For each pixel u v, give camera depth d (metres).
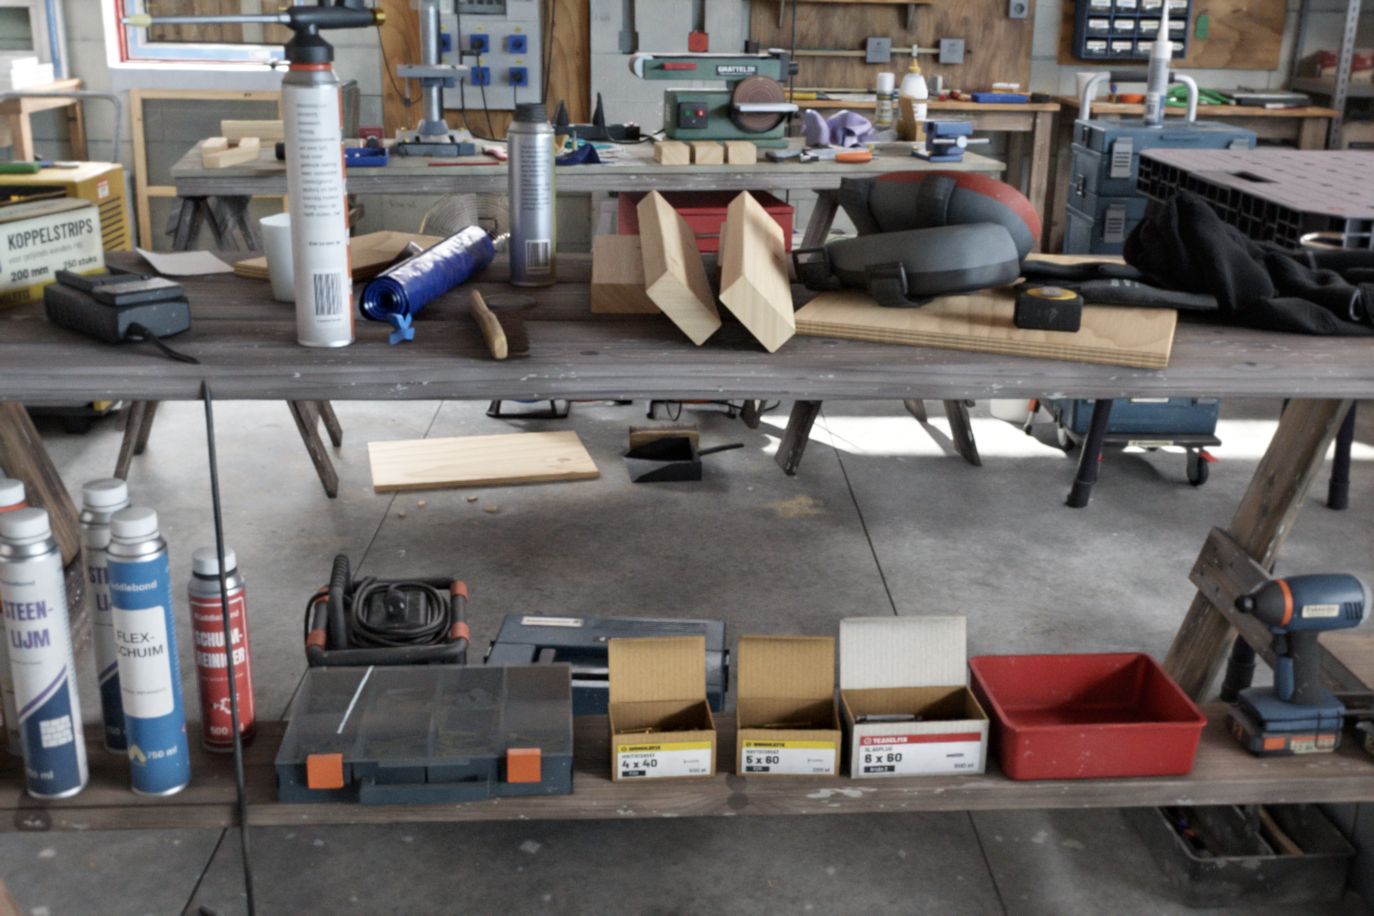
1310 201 2.732
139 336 1.640
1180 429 4.027
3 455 2.386
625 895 2.199
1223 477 4.112
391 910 2.154
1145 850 2.338
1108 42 5.877
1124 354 1.650
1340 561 3.527
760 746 1.715
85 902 2.159
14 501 1.662
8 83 5.404
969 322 1.768
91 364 1.580
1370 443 4.442
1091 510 3.836
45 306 1.751
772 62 4.100
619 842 2.333
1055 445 4.367
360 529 3.613
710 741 1.708
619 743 1.696
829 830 2.376
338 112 1.612
